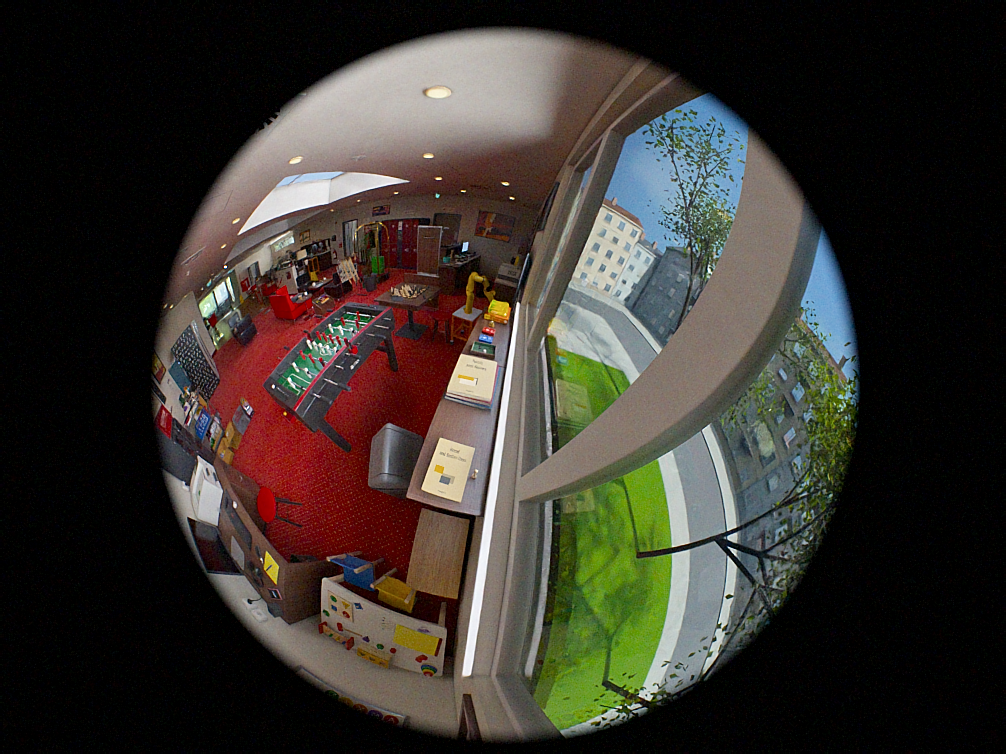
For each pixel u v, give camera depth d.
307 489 0.866
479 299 4.189
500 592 0.314
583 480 0.251
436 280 2.839
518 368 0.995
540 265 1.295
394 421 1.712
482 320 1.398
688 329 0.112
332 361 0.949
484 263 5.320
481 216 4.091
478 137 0.546
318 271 4.366
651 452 0.163
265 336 1.570
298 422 1.209
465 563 0.945
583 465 0.248
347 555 0.577
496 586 0.328
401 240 4.203
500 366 1.084
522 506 0.486
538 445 0.648
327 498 0.936
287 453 0.933
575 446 0.289
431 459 0.631
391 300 2.009
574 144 0.450
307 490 0.860
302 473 0.928
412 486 0.541
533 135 0.457
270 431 0.906
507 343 1.260
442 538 0.875
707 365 0.090
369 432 1.535
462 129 0.404
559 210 0.927
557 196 0.871
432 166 1.200
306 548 0.469
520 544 0.402
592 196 0.410
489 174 1.571
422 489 0.523
